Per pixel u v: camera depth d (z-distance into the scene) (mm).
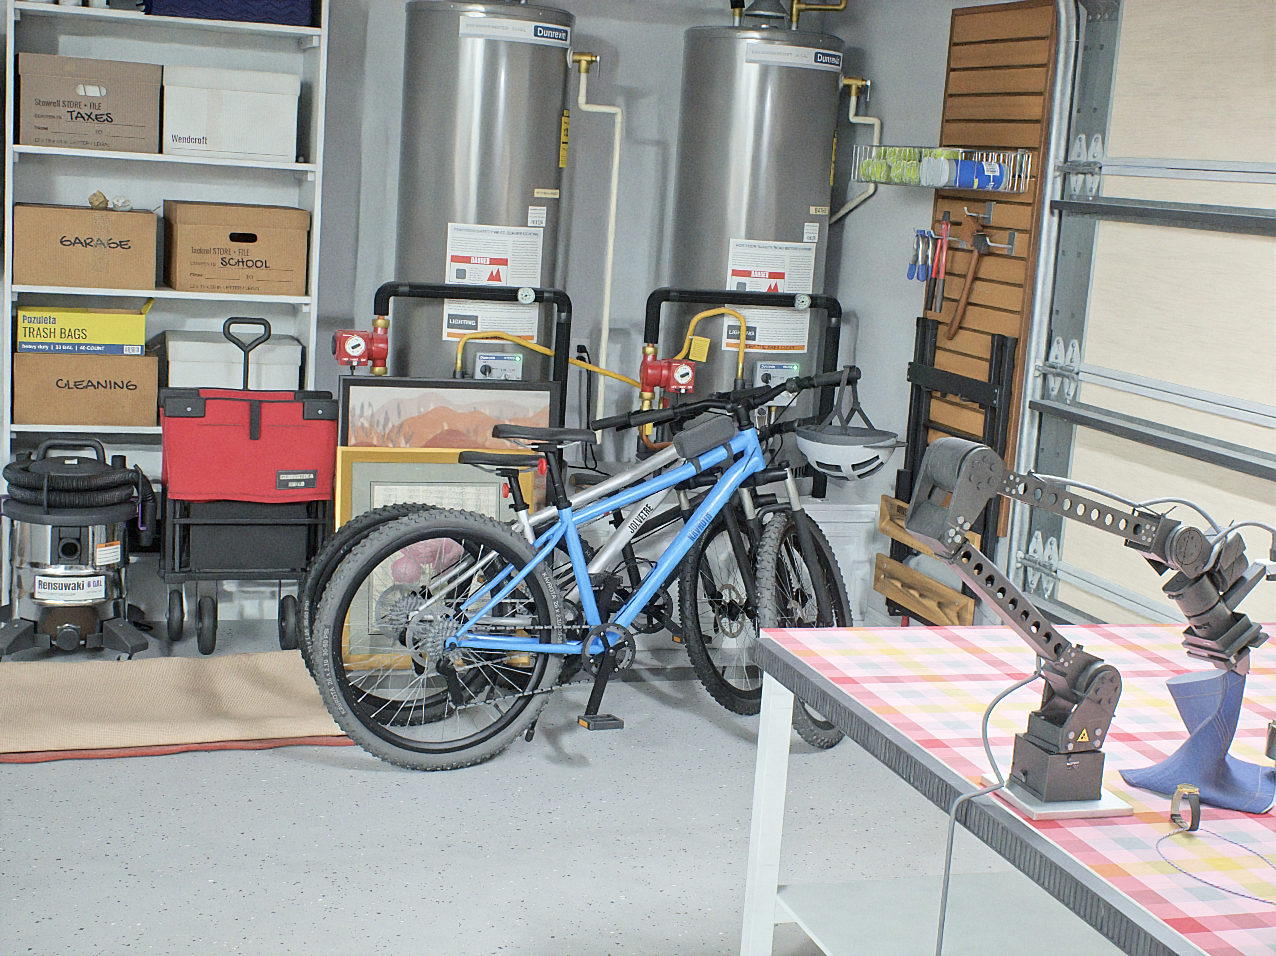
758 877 3350
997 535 5281
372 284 6147
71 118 5423
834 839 4325
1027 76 5152
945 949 3181
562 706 5217
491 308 5662
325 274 6091
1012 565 5052
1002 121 5309
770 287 5949
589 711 4661
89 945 3494
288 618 5474
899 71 5934
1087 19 4784
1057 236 4901
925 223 5757
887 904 3360
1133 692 3067
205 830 4107
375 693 5215
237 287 5671
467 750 4614
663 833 4286
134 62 5452
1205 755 2555
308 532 5649
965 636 3366
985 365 5359
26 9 5352
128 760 4524
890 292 5982
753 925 3366
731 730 5105
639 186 6383
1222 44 4270
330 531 5554
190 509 5456
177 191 5882
